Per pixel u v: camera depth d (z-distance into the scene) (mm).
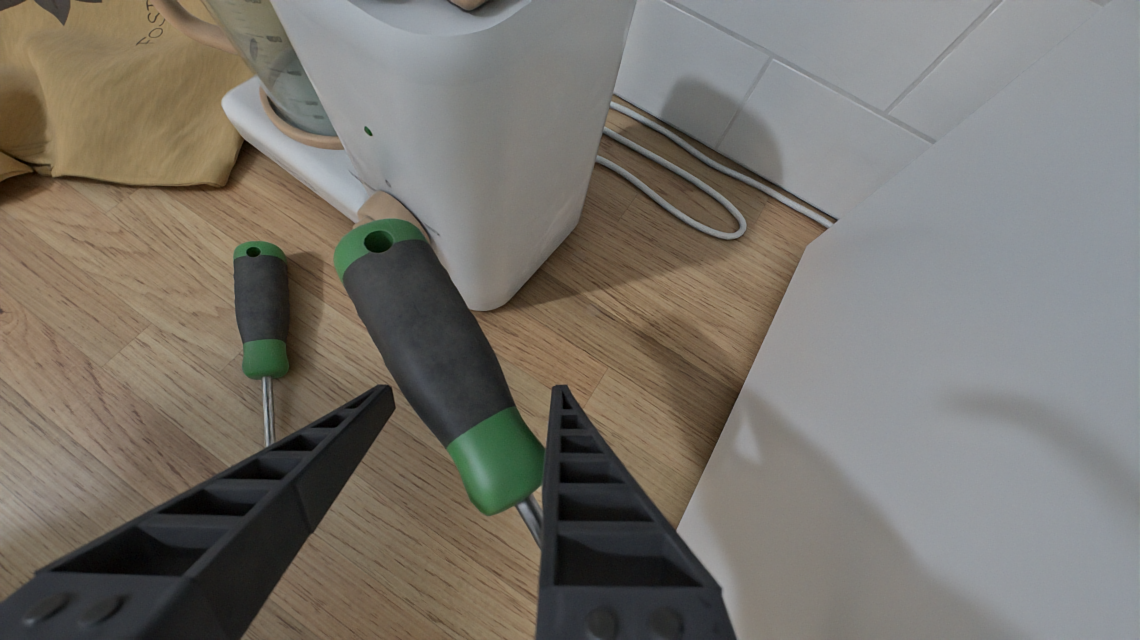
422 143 158
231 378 285
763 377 284
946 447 125
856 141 334
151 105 325
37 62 313
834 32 286
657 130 412
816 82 317
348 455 105
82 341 282
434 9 128
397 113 150
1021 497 99
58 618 56
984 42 249
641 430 305
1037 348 117
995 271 148
